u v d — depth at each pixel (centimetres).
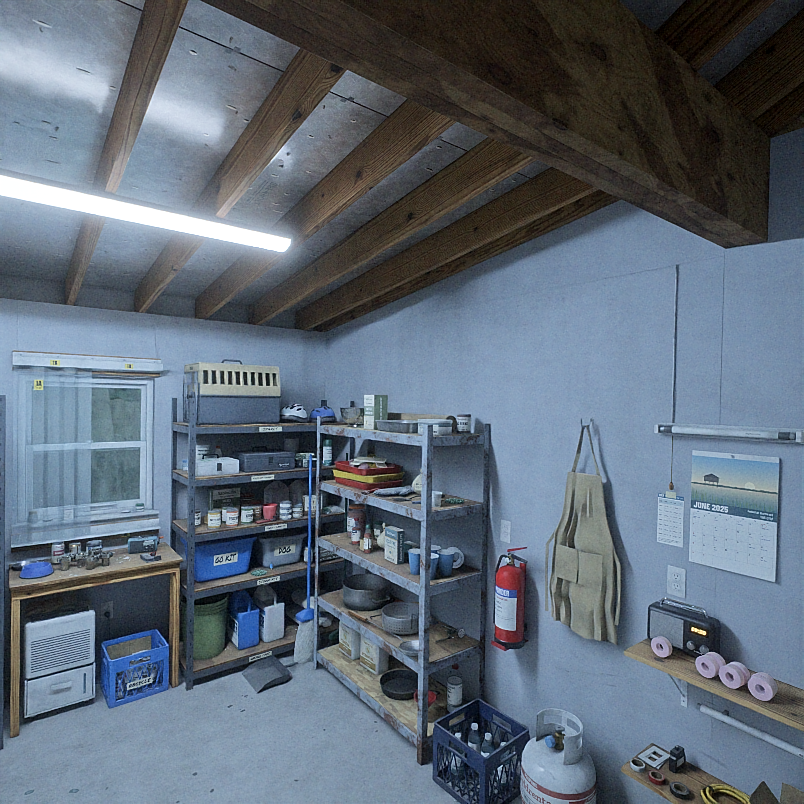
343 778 247.9
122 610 342.2
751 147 168.2
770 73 160.9
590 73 112.3
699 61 140.4
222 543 337.8
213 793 237.1
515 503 268.0
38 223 250.5
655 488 209.9
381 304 358.9
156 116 178.6
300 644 354.8
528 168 226.5
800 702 162.8
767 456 178.4
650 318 211.9
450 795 238.4
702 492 194.6
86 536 322.5
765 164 176.1
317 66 143.5
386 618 293.0
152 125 183.2
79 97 167.3
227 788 240.2
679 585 201.6
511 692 269.5
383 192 240.0
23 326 306.5
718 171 153.3
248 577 346.2
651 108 128.6
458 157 214.7
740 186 163.5
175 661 322.4
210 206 220.1
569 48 107.5
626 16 120.6
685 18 142.5
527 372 262.2
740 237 176.1
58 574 289.0
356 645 337.6
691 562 198.7
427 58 86.3
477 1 91.0
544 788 209.4
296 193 236.3
